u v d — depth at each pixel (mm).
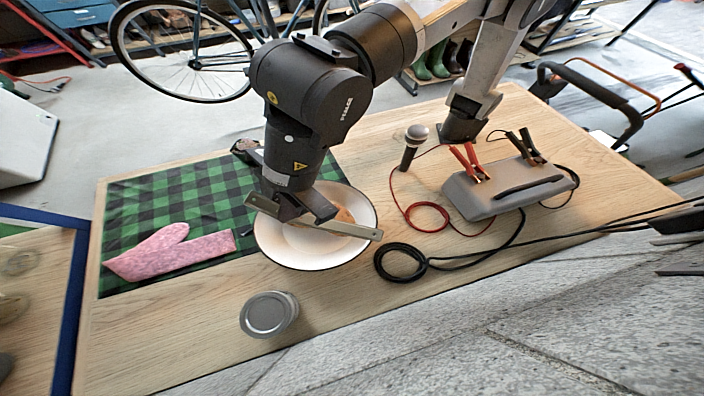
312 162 213
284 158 201
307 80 140
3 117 1573
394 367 171
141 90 2177
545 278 286
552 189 422
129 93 2159
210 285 431
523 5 211
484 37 322
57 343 391
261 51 152
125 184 557
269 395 196
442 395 120
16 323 408
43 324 406
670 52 2224
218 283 432
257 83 162
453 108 508
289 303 367
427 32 179
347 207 493
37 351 385
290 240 460
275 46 151
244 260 453
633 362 101
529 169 446
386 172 551
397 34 159
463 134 566
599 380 101
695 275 163
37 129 1748
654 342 109
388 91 2052
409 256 447
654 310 136
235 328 393
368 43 153
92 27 2170
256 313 363
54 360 378
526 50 2099
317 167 228
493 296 280
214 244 463
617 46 2303
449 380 131
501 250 447
